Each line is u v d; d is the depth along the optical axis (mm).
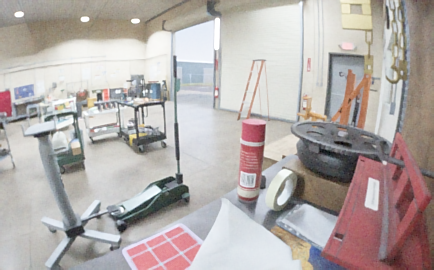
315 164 483
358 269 116
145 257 329
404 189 148
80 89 8282
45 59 6727
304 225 413
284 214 482
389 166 265
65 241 965
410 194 209
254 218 472
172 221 1579
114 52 9587
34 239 1000
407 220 104
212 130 4476
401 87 966
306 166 534
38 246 953
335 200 467
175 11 8137
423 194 91
